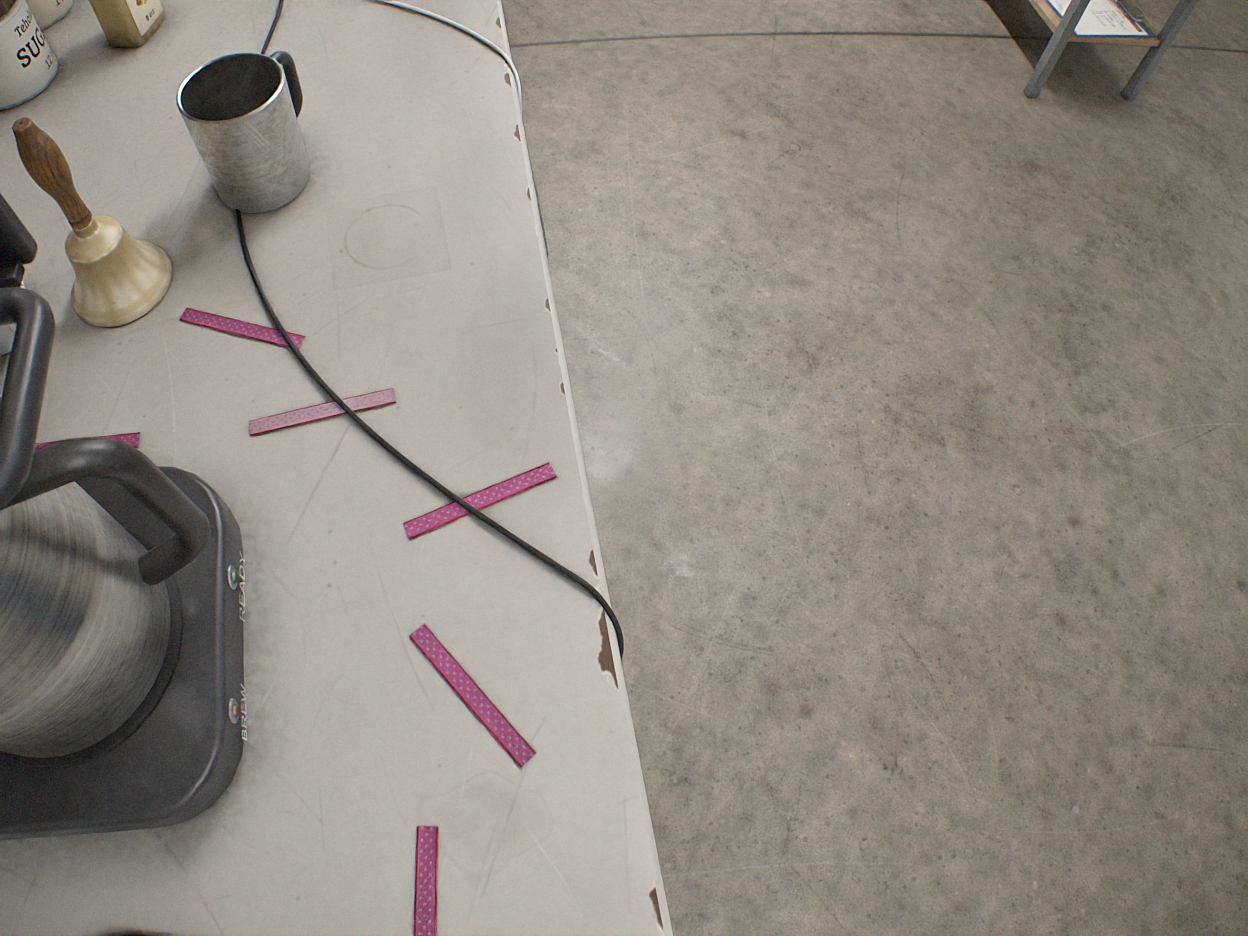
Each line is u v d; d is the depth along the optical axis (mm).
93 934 380
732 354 1697
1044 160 2071
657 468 1565
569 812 432
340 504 507
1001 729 1365
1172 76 2347
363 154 649
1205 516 1589
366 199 626
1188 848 1270
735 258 1819
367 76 696
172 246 595
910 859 1258
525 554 500
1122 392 1725
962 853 1264
